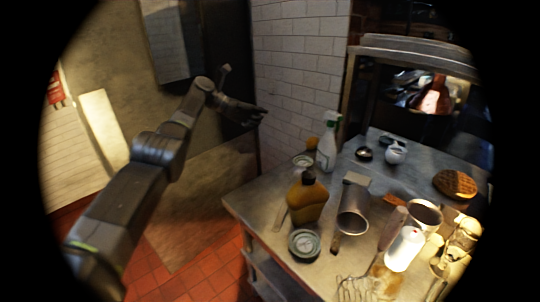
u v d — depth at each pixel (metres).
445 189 0.719
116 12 0.665
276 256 0.577
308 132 1.106
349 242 0.594
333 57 0.824
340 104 0.912
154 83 0.886
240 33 1.123
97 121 0.766
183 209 1.278
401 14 14.744
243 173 1.596
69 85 0.642
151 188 0.306
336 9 0.726
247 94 1.335
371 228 0.630
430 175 0.832
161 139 0.378
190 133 0.486
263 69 1.185
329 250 0.576
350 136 2.815
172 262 1.361
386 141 1.082
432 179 0.809
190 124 0.485
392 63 0.753
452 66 0.519
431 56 0.557
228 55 1.123
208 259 1.528
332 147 0.821
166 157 0.363
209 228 1.530
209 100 0.619
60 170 1.746
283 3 0.893
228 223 1.686
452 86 2.761
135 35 0.755
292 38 0.941
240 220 0.702
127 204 0.264
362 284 0.485
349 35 0.752
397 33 15.668
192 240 1.437
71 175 1.842
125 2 0.672
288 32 0.944
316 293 0.477
